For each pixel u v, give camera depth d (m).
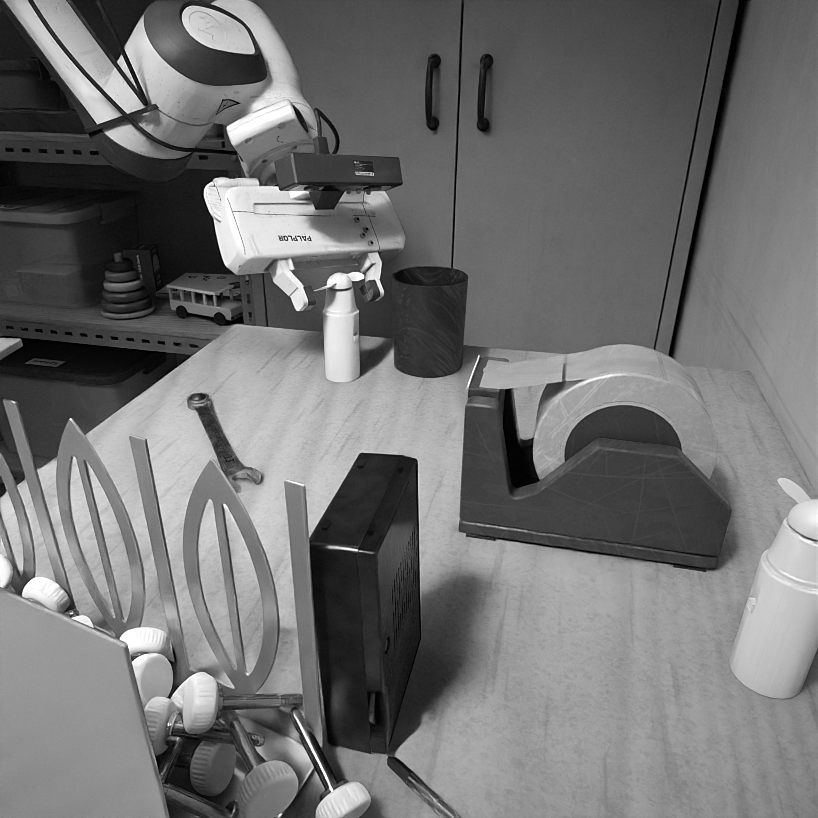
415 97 1.100
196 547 0.294
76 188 1.735
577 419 0.427
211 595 0.416
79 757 0.223
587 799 0.302
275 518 0.487
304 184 0.589
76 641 0.190
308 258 0.671
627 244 1.126
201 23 0.596
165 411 0.635
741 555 0.454
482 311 1.235
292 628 0.392
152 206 1.784
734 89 0.986
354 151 1.160
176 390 0.675
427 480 0.533
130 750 0.204
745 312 0.796
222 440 0.574
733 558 0.451
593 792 0.305
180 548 0.456
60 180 1.811
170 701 0.299
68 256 1.692
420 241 1.203
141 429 0.603
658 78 1.012
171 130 0.638
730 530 0.479
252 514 0.491
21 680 0.218
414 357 0.698
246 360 0.745
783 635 0.333
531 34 1.024
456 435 0.598
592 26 1.002
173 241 1.815
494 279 1.203
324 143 0.611
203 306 1.482
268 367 0.729
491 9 1.021
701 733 0.332
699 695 0.352
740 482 0.534
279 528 0.476
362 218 0.698
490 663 0.370
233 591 0.295
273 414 0.631
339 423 0.616
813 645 0.335
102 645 0.184
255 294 1.324
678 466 0.410
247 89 0.638
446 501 0.507
